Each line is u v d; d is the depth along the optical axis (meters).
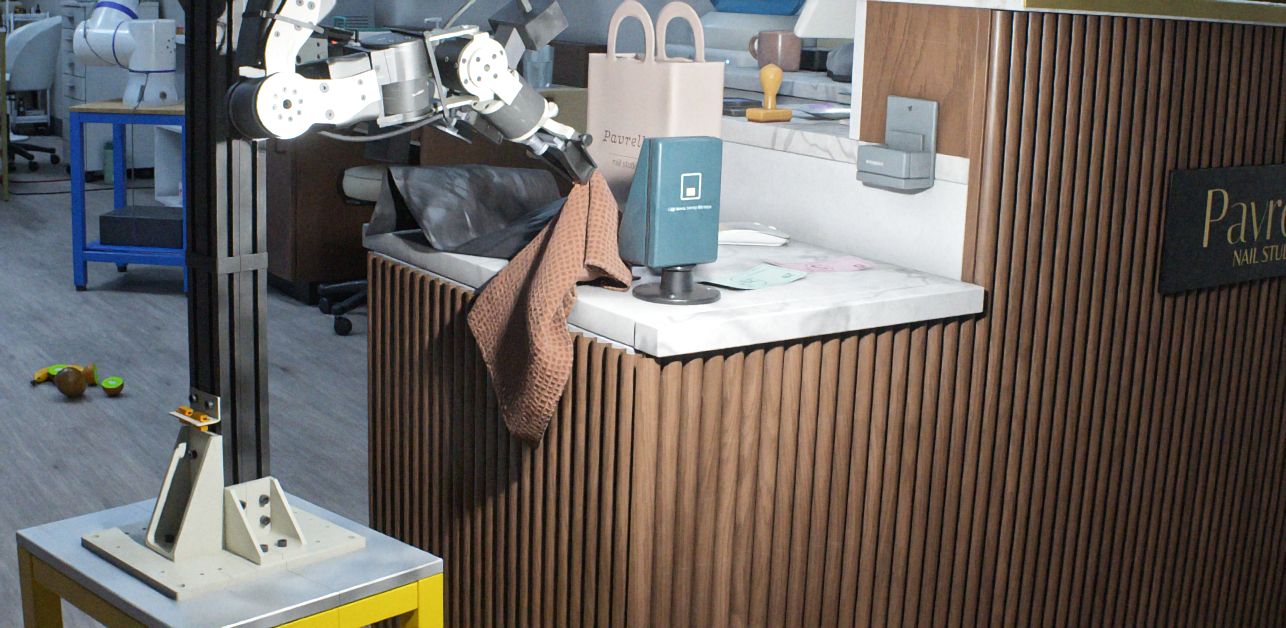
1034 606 1.915
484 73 1.494
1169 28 1.861
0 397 3.780
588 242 1.604
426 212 1.840
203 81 1.522
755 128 2.035
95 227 6.275
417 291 1.850
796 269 1.775
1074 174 1.808
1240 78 1.976
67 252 5.716
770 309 1.567
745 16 3.464
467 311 1.750
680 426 1.528
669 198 1.566
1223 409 2.084
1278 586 2.279
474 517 1.784
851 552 1.694
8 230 6.137
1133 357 1.944
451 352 1.799
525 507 1.683
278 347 4.422
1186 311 1.993
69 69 7.604
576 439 1.584
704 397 1.537
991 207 1.724
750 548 1.603
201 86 1.526
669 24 4.160
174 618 1.442
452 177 1.890
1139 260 1.904
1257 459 2.174
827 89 2.861
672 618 1.568
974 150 1.724
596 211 1.620
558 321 1.586
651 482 1.509
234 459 1.605
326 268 4.978
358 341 4.534
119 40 5.005
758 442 1.584
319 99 1.381
